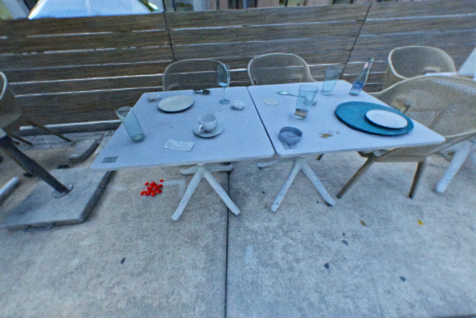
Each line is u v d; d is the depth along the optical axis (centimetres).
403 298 89.2
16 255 110.6
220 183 149.4
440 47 188.0
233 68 182.7
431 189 138.3
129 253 109.4
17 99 183.8
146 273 101.0
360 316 84.6
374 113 83.4
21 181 158.2
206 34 159.7
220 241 113.2
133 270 102.3
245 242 112.2
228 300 90.7
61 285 97.8
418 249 106.1
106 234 119.0
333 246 108.8
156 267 103.1
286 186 123.8
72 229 122.4
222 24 155.5
